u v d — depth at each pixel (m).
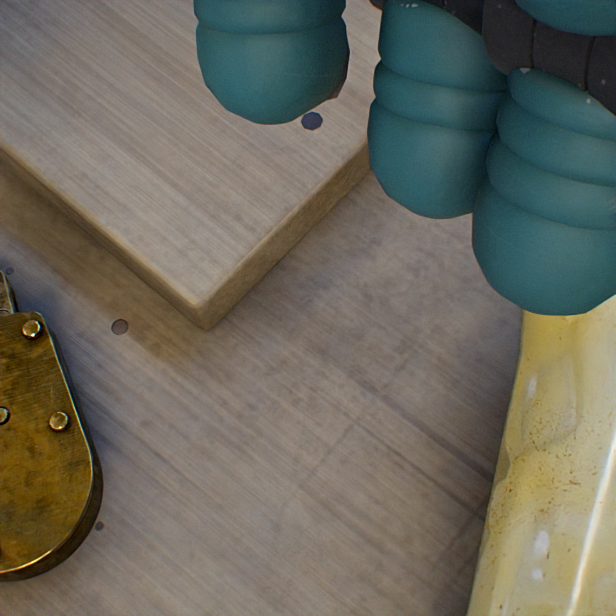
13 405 0.296
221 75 0.109
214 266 0.299
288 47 0.106
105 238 0.310
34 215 0.333
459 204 0.104
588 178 0.082
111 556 0.291
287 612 0.281
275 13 0.105
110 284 0.321
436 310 0.309
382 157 0.104
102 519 0.295
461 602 0.278
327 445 0.297
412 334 0.307
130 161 0.315
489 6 0.082
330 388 0.303
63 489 0.286
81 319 0.318
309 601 0.282
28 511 0.285
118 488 0.298
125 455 0.301
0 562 0.280
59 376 0.298
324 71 0.110
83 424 0.299
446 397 0.299
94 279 0.323
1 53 0.333
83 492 0.285
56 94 0.326
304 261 0.319
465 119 0.099
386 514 0.289
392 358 0.305
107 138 0.318
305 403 0.302
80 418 0.298
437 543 0.285
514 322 0.306
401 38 0.098
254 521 0.291
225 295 0.304
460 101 0.098
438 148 0.100
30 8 0.339
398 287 0.313
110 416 0.306
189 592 0.285
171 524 0.293
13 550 0.281
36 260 0.327
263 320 0.313
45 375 0.299
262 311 0.314
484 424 0.296
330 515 0.290
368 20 0.326
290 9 0.105
